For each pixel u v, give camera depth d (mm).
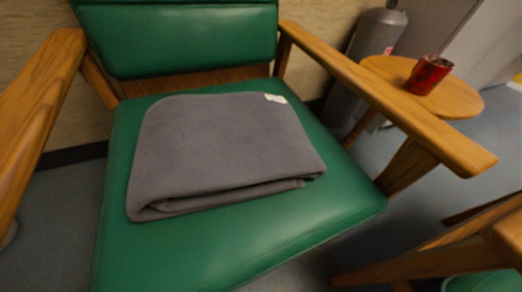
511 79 1924
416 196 901
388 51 824
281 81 635
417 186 941
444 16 725
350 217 341
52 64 330
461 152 266
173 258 270
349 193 364
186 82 632
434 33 765
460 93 587
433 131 292
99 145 845
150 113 375
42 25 516
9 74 564
